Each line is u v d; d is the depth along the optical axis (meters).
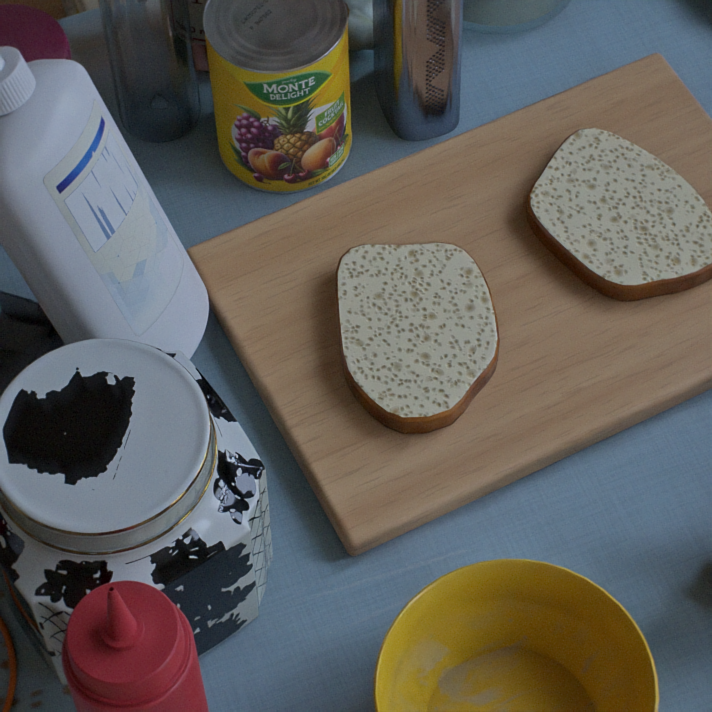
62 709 0.935
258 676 0.943
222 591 0.908
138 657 0.762
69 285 0.946
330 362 1.019
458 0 1.033
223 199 1.097
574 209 1.051
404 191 1.077
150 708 0.769
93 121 0.931
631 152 1.071
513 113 1.106
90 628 0.769
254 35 1.027
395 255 1.037
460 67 1.083
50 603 0.864
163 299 0.988
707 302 1.034
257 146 1.067
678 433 1.010
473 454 0.988
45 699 0.938
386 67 1.086
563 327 1.028
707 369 1.012
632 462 1.002
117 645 0.761
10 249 0.938
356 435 0.995
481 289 1.024
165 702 0.772
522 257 1.052
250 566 0.909
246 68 1.015
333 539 0.981
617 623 0.908
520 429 0.995
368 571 0.972
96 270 0.950
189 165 1.110
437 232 1.062
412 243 1.058
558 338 1.024
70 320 0.966
